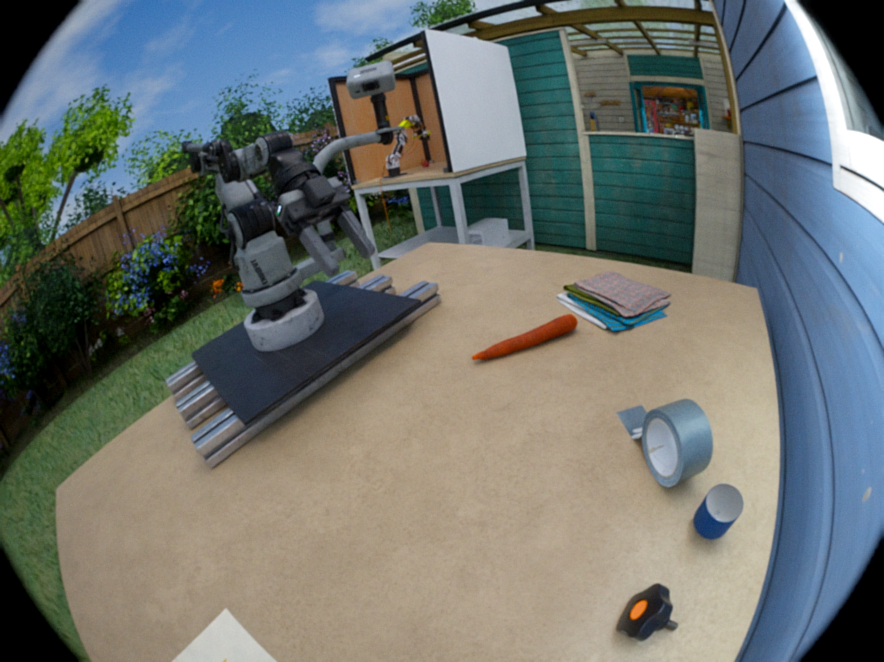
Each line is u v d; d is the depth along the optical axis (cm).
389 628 21.0
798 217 32.8
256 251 49.6
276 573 26.0
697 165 95.2
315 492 34.9
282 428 45.1
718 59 284.2
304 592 24.2
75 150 271.6
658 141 203.0
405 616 22.0
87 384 258.0
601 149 237.4
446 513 30.8
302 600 23.5
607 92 449.3
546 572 23.5
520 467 33.9
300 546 28.8
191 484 36.7
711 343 42.6
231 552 27.9
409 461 37.3
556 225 301.1
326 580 25.4
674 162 203.6
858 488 7.7
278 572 26.1
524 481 32.3
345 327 57.4
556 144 259.8
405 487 34.3
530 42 216.8
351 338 53.8
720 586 16.1
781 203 42.2
